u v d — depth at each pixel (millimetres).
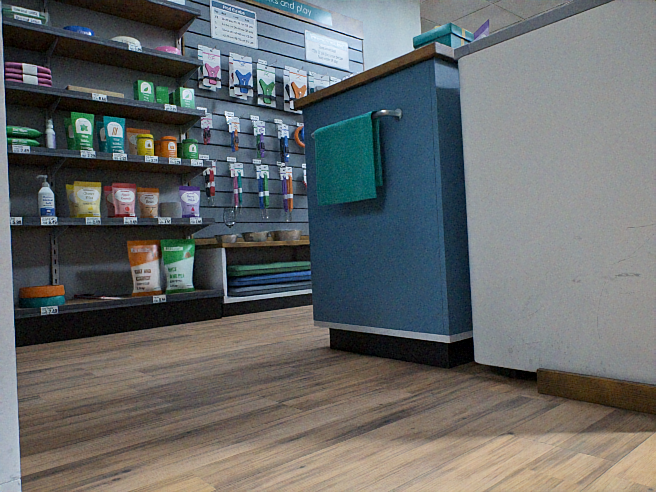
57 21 2716
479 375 1357
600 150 1076
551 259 1162
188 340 2163
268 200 3426
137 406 1231
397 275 1540
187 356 1817
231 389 1343
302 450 908
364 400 1187
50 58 2686
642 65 1012
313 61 3876
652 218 1007
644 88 1011
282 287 3166
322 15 3940
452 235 1433
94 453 944
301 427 1027
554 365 1164
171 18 2979
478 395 1181
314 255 1835
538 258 1185
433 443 910
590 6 1083
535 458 826
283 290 3173
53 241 2643
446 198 1423
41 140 2641
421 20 5397
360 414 1088
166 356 1837
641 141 1018
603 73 1067
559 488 723
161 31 3090
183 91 2896
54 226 2545
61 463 905
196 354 1846
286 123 3684
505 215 1245
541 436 917
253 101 3509
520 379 1298
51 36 2478
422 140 1454
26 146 2298
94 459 915
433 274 1439
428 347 1497
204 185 3242
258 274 3106
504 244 1249
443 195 1415
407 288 1512
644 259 1019
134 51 2684
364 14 4308
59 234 2558
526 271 1208
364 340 1697
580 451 844
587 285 1104
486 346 1295
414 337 1497
